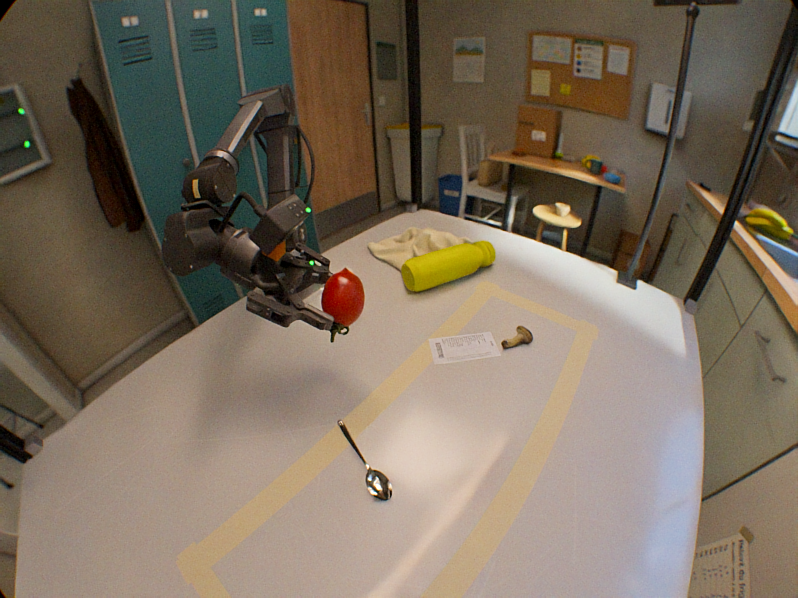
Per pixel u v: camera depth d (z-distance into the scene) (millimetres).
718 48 771
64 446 296
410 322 567
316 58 1669
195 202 304
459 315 577
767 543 152
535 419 389
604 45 1244
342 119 2128
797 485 153
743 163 323
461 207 2289
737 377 411
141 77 653
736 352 447
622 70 1274
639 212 1763
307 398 435
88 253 1044
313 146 2043
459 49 1910
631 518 246
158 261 1445
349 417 409
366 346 521
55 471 255
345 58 1844
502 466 339
